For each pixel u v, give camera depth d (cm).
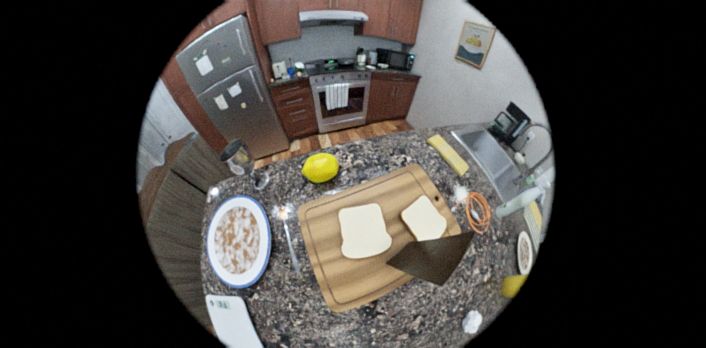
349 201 28.3
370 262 20.7
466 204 27.2
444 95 113.5
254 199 29.6
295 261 21.5
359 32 97.2
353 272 19.7
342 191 29.7
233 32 33.4
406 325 12.4
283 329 11.7
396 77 133.4
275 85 98.3
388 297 17.1
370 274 19.3
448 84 100.2
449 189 30.9
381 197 28.7
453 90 97.8
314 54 122.8
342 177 33.8
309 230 24.4
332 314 15.3
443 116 129.0
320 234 24.0
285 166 36.0
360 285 18.1
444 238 12.3
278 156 159.5
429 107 146.2
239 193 30.4
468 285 14.5
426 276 8.5
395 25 84.5
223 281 14.3
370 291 17.3
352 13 66.8
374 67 131.1
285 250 22.9
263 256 20.1
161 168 16.9
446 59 83.2
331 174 29.2
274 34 68.7
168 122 67.8
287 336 10.7
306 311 15.3
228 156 22.7
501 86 41.6
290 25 66.6
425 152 39.4
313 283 19.2
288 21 61.9
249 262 19.7
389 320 13.8
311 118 153.8
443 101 119.1
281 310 14.7
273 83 99.3
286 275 19.7
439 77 106.9
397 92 150.1
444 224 22.7
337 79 117.1
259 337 8.7
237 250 20.7
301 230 25.8
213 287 13.2
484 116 73.6
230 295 13.7
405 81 140.8
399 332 11.5
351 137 178.1
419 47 105.9
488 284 12.1
